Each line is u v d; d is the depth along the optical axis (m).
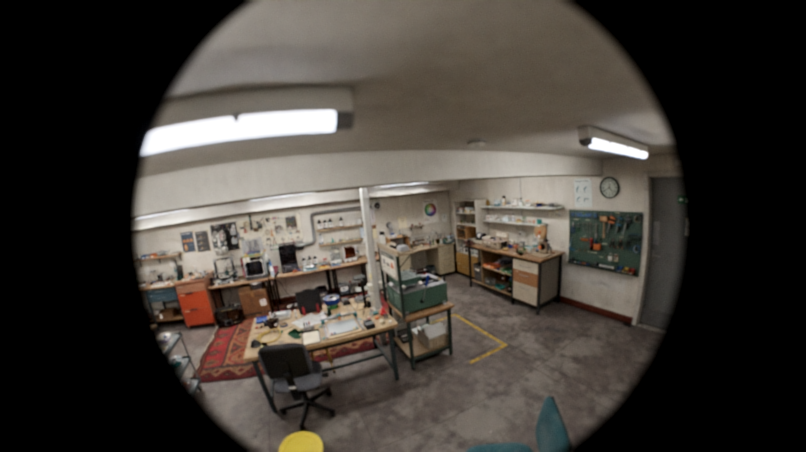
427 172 1.765
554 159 2.394
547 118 1.007
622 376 1.853
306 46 0.381
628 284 2.721
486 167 1.990
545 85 0.636
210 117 0.459
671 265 2.214
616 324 2.774
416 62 0.504
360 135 1.138
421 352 2.797
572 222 3.480
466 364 2.691
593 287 3.244
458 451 1.545
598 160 2.865
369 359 2.790
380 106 0.778
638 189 2.491
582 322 3.064
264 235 4.719
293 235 4.976
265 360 1.681
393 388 2.405
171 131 0.421
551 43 0.406
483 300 4.366
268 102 0.515
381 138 1.252
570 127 1.167
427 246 5.823
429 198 6.291
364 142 1.300
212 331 3.571
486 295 4.561
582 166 2.666
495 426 1.741
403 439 1.725
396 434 1.785
